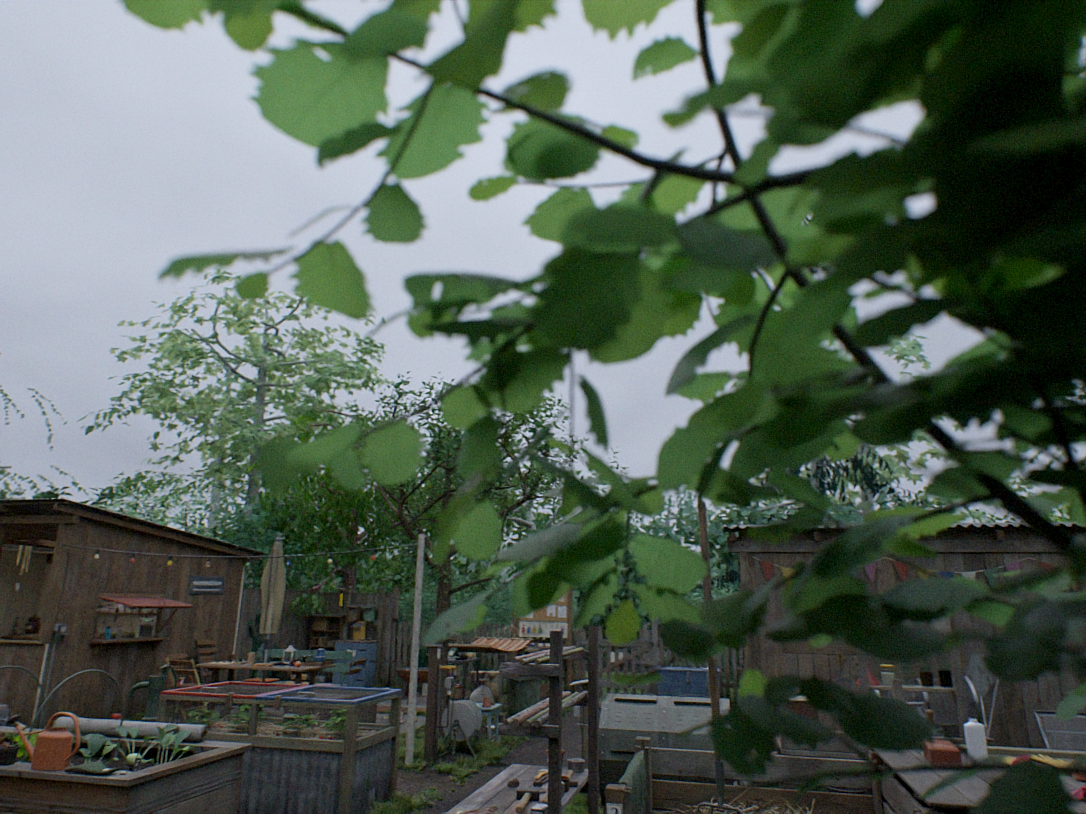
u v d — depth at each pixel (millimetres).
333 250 770
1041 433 662
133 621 12311
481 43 619
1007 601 830
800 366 904
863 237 514
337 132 782
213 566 11371
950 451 687
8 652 8584
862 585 887
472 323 705
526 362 791
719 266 537
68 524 8887
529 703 10541
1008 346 730
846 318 1052
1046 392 621
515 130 790
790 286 1059
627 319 714
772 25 510
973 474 742
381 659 13480
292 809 5114
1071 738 5741
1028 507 730
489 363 770
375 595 13822
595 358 803
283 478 803
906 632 676
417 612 7548
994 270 644
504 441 810
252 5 650
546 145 707
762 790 3482
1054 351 499
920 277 642
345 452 847
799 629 875
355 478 861
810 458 809
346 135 658
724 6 803
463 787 6472
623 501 869
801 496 1107
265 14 693
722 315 1026
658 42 786
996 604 877
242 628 11983
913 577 6291
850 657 6249
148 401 17980
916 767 814
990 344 726
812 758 3467
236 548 11685
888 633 685
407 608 14420
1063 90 451
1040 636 625
